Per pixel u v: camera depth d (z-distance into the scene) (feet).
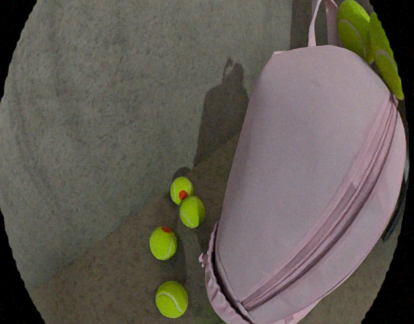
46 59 0.438
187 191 1.347
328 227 0.197
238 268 0.424
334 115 0.190
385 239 0.634
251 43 1.675
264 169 0.327
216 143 1.929
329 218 0.197
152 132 1.218
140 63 0.925
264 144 0.332
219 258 0.556
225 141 2.064
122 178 1.154
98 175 0.981
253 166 0.363
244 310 0.413
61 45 0.488
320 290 0.193
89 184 0.942
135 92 0.985
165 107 1.218
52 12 0.328
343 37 0.304
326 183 0.199
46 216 0.682
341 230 0.175
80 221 0.950
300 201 0.242
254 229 0.351
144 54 0.917
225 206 0.530
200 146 1.728
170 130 1.346
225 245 0.497
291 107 0.267
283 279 0.276
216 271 0.670
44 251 0.673
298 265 0.245
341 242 0.169
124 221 1.315
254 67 1.915
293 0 2.061
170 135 1.367
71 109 0.687
